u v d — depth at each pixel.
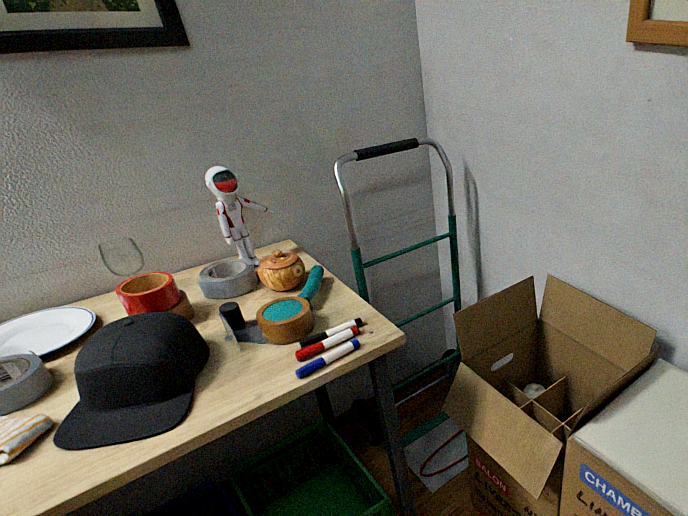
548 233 1.278
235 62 1.083
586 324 1.203
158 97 1.012
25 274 0.975
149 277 0.965
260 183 1.221
